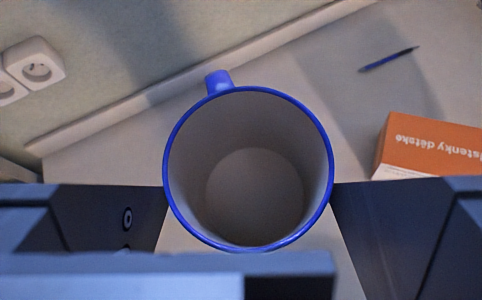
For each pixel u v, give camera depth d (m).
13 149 0.643
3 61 0.470
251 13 0.621
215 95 0.158
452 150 0.453
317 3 0.676
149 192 0.127
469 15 0.667
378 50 0.663
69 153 0.670
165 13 0.541
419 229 0.074
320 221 0.518
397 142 0.472
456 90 0.589
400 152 0.464
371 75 0.636
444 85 0.598
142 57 0.595
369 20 0.706
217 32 0.623
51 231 0.064
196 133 0.175
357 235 0.116
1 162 0.592
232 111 0.179
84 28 0.501
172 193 0.145
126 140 0.661
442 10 0.685
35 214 0.061
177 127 0.153
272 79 0.673
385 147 0.472
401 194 0.082
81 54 0.536
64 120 0.638
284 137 0.202
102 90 0.618
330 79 0.648
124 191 0.101
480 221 0.056
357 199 0.115
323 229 0.511
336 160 0.563
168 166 0.149
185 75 0.659
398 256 0.085
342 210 0.134
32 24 0.463
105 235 0.087
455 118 0.563
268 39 0.677
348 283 0.469
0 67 0.458
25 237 0.056
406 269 0.080
